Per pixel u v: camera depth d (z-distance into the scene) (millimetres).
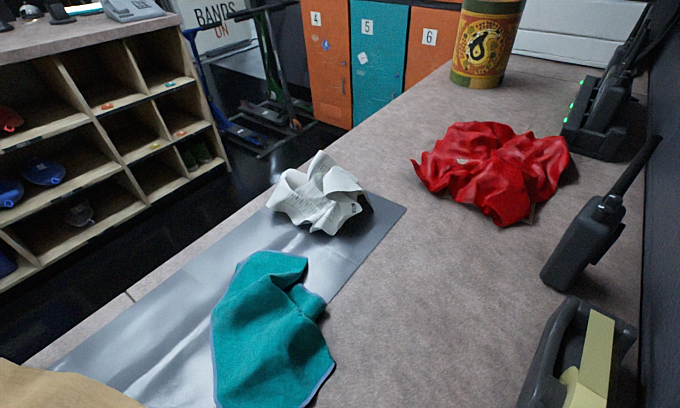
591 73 875
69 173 1459
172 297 368
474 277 384
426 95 782
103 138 1396
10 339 1237
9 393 294
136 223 1706
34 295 1383
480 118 688
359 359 314
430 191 506
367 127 666
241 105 2616
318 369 304
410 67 1668
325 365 306
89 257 1536
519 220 454
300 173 522
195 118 1853
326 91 2119
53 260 1410
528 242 424
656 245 390
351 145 613
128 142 1660
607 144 542
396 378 301
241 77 3293
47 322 1287
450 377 301
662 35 627
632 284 373
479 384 296
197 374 305
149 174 1874
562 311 302
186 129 1755
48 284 1424
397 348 322
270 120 2414
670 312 303
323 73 2044
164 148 1629
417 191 507
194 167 1882
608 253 408
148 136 1703
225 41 2465
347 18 1721
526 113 703
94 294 1382
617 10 808
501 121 677
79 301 1357
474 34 734
